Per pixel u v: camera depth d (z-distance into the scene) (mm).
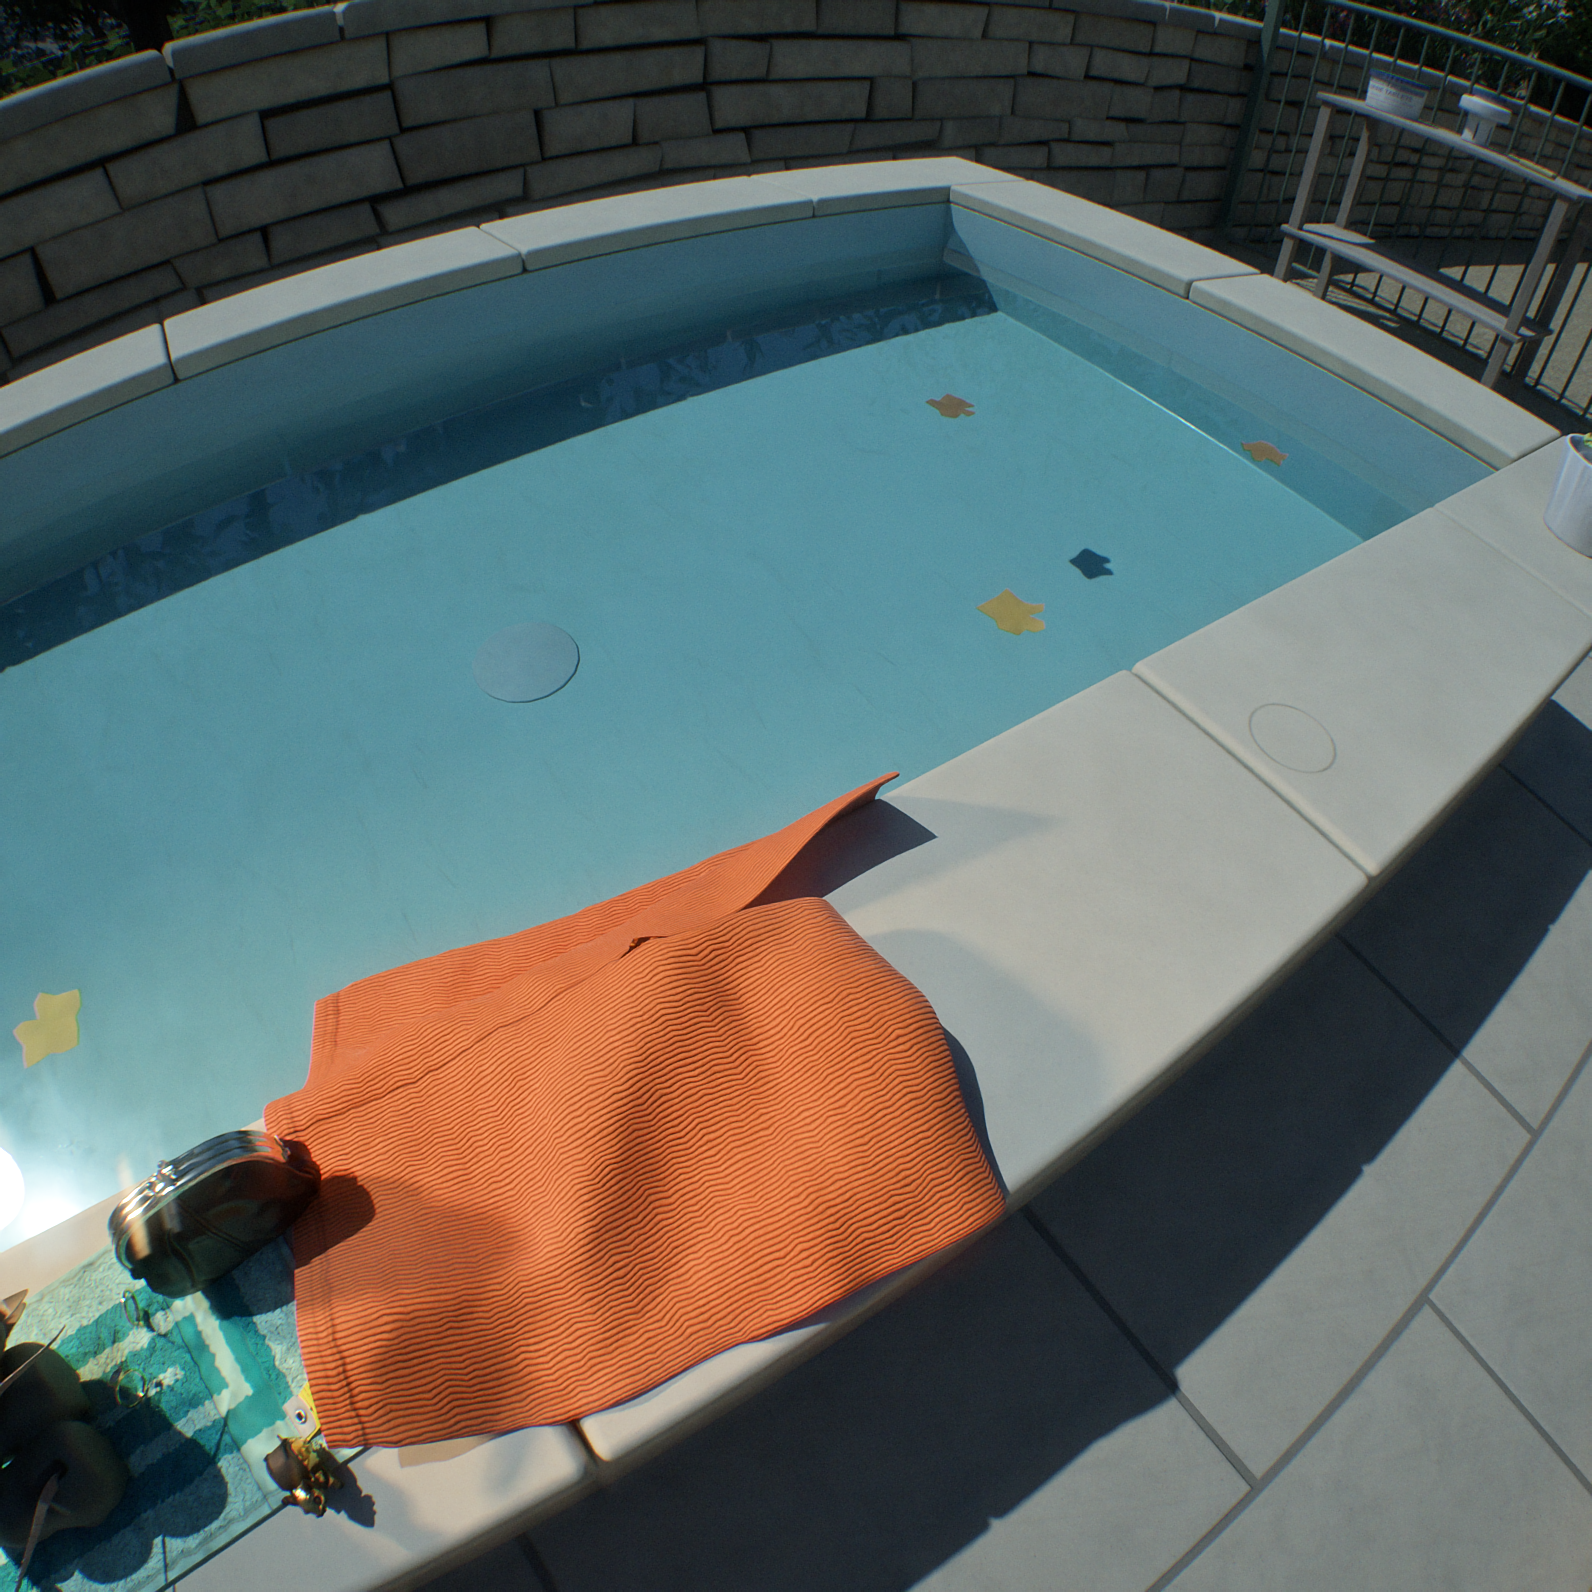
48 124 1173
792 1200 405
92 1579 286
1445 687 701
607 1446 361
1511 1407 753
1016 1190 446
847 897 552
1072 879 564
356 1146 438
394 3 1383
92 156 1267
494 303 1374
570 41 1645
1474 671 718
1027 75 2341
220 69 1309
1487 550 858
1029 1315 859
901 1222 401
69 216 1314
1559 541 894
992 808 598
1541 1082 1005
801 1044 440
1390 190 3652
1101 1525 723
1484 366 2731
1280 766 632
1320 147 2330
